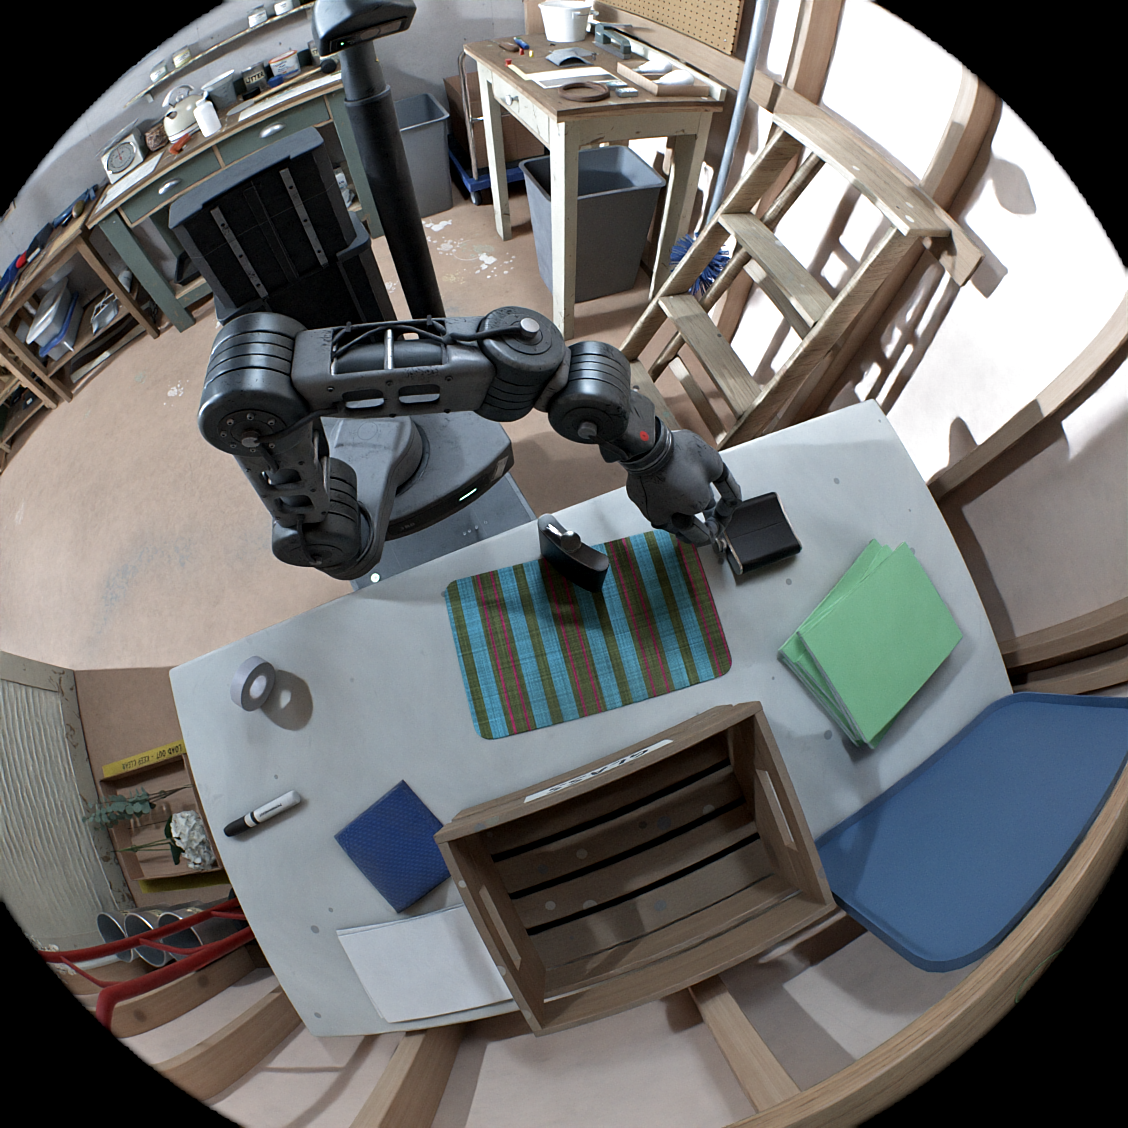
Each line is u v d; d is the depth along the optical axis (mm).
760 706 460
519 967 422
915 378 918
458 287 1763
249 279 562
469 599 659
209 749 601
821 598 651
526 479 1520
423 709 621
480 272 1786
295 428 361
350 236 606
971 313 683
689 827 563
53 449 1657
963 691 601
